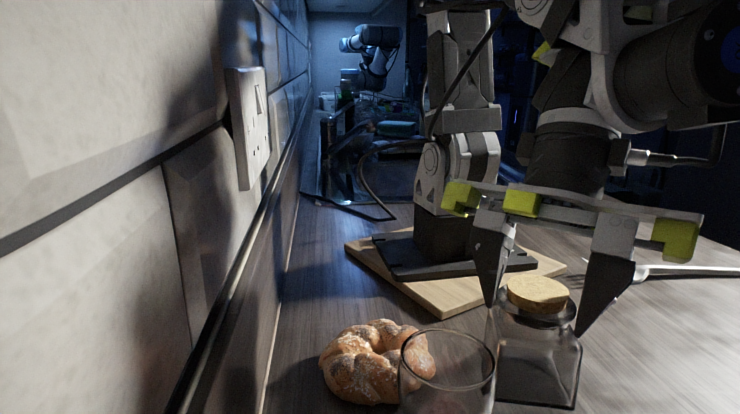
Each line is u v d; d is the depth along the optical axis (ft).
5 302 0.306
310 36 8.199
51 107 0.345
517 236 2.103
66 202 0.383
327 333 1.339
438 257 1.668
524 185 1.017
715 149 0.938
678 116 0.839
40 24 0.344
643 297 1.571
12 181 0.309
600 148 0.981
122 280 0.444
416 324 1.387
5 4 0.316
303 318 1.416
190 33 0.706
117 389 0.432
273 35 1.944
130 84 0.479
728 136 5.442
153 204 0.536
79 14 0.393
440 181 1.568
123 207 0.474
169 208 0.579
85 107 0.390
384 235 1.926
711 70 0.775
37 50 0.336
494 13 15.304
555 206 1.014
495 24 1.145
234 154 0.999
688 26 0.778
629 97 0.883
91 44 0.407
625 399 1.101
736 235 5.544
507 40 15.660
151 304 0.514
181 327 0.614
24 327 0.310
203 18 0.788
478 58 1.543
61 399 0.350
